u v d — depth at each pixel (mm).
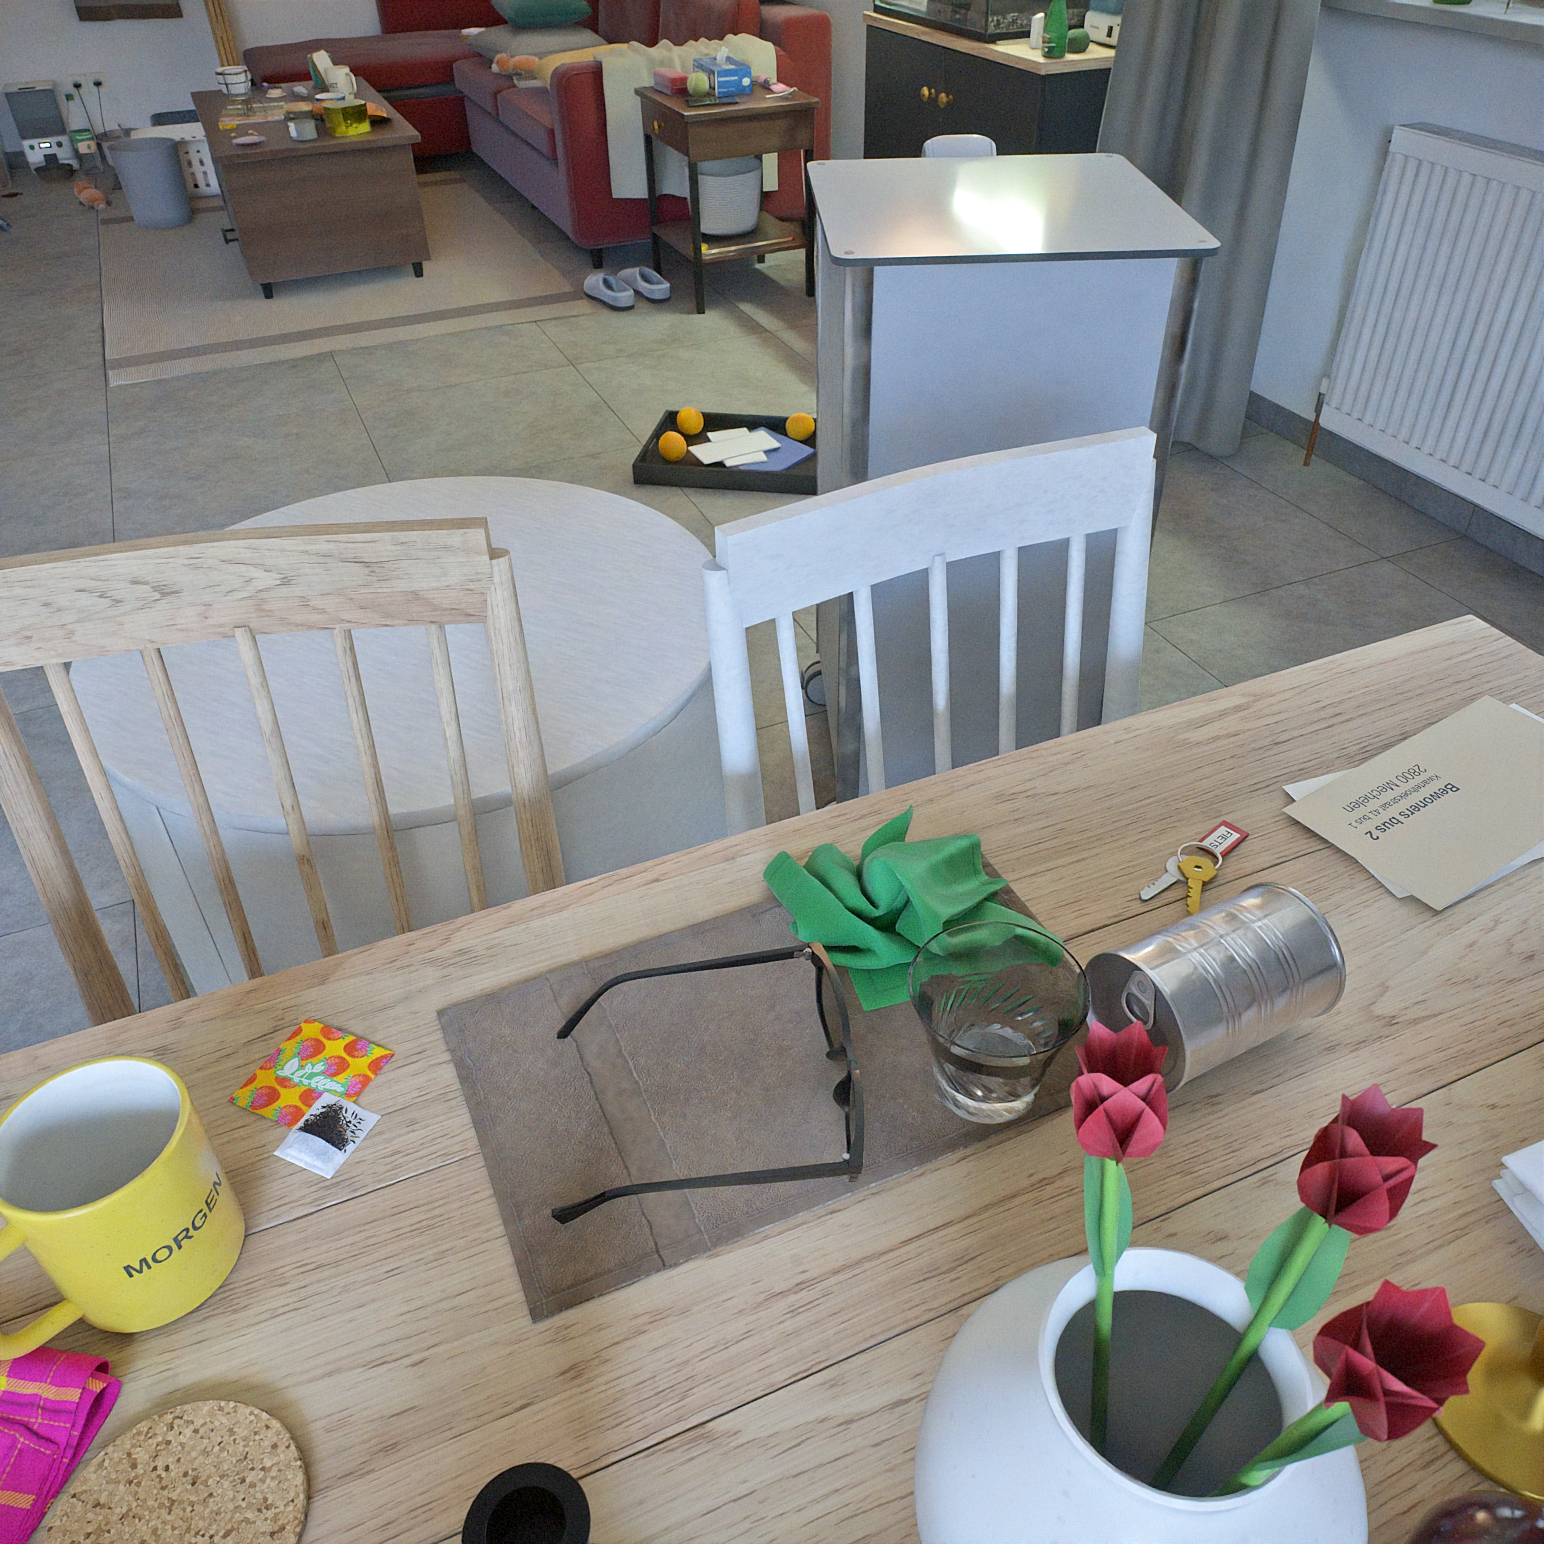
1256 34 2516
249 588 891
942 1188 608
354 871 1091
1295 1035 678
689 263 4267
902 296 1411
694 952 729
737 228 3890
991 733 1802
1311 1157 348
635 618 1297
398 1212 601
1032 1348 403
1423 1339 281
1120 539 1043
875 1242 586
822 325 1797
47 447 3148
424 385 3434
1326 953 639
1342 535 2692
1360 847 789
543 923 753
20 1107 536
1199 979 612
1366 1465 505
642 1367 541
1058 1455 374
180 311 3936
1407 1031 679
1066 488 986
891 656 1711
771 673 2306
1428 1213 593
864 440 1510
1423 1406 274
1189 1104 644
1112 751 877
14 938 1799
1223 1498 347
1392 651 972
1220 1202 600
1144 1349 492
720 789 1348
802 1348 547
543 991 707
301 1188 612
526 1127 636
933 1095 648
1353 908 753
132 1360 546
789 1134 631
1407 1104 643
